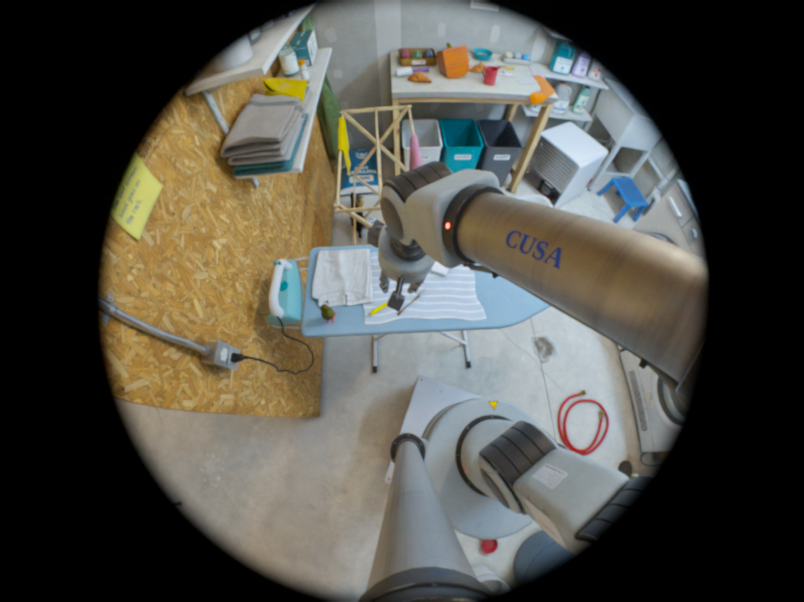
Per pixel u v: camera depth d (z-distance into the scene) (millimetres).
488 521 578
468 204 214
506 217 181
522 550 1267
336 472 1503
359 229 2104
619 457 1493
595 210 2305
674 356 99
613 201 2359
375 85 2029
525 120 2335
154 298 509
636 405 1570
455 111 2264
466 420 674
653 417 1409
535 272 161
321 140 1903
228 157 782
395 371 1743
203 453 1522
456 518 583
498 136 2276
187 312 611
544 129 2415
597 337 1822
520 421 503
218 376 716
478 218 200
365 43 1727
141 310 472
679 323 95
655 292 105
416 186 275
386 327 945
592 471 309
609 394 1659
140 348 462
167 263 549
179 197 581
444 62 1523
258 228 988
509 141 2182
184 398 575
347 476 1495
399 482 241
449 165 2142
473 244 207
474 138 2147
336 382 1716
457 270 1036
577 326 1858
